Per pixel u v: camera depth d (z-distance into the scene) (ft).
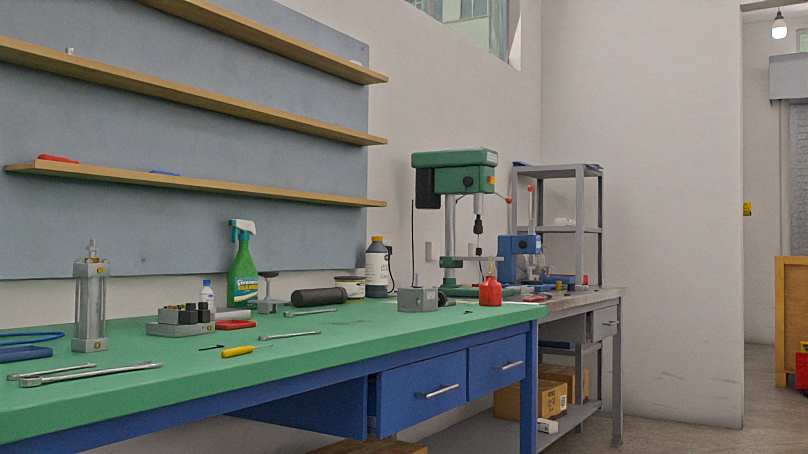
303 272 8.012
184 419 3.449
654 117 13.777
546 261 14.826
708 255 13.168
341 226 8.412
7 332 4.780
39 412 2.677
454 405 6.070
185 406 3.455
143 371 3.372
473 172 9.092
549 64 14.955
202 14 6.199
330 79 8.241
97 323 4.000
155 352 3.975
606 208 14.204
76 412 2.811
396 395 5.232
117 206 5.710
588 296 9.754
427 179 9.465
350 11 8.863
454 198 9.408
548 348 12.817
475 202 9.186
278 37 6.867
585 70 14.539
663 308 13.555
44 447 2.823
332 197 7.617
